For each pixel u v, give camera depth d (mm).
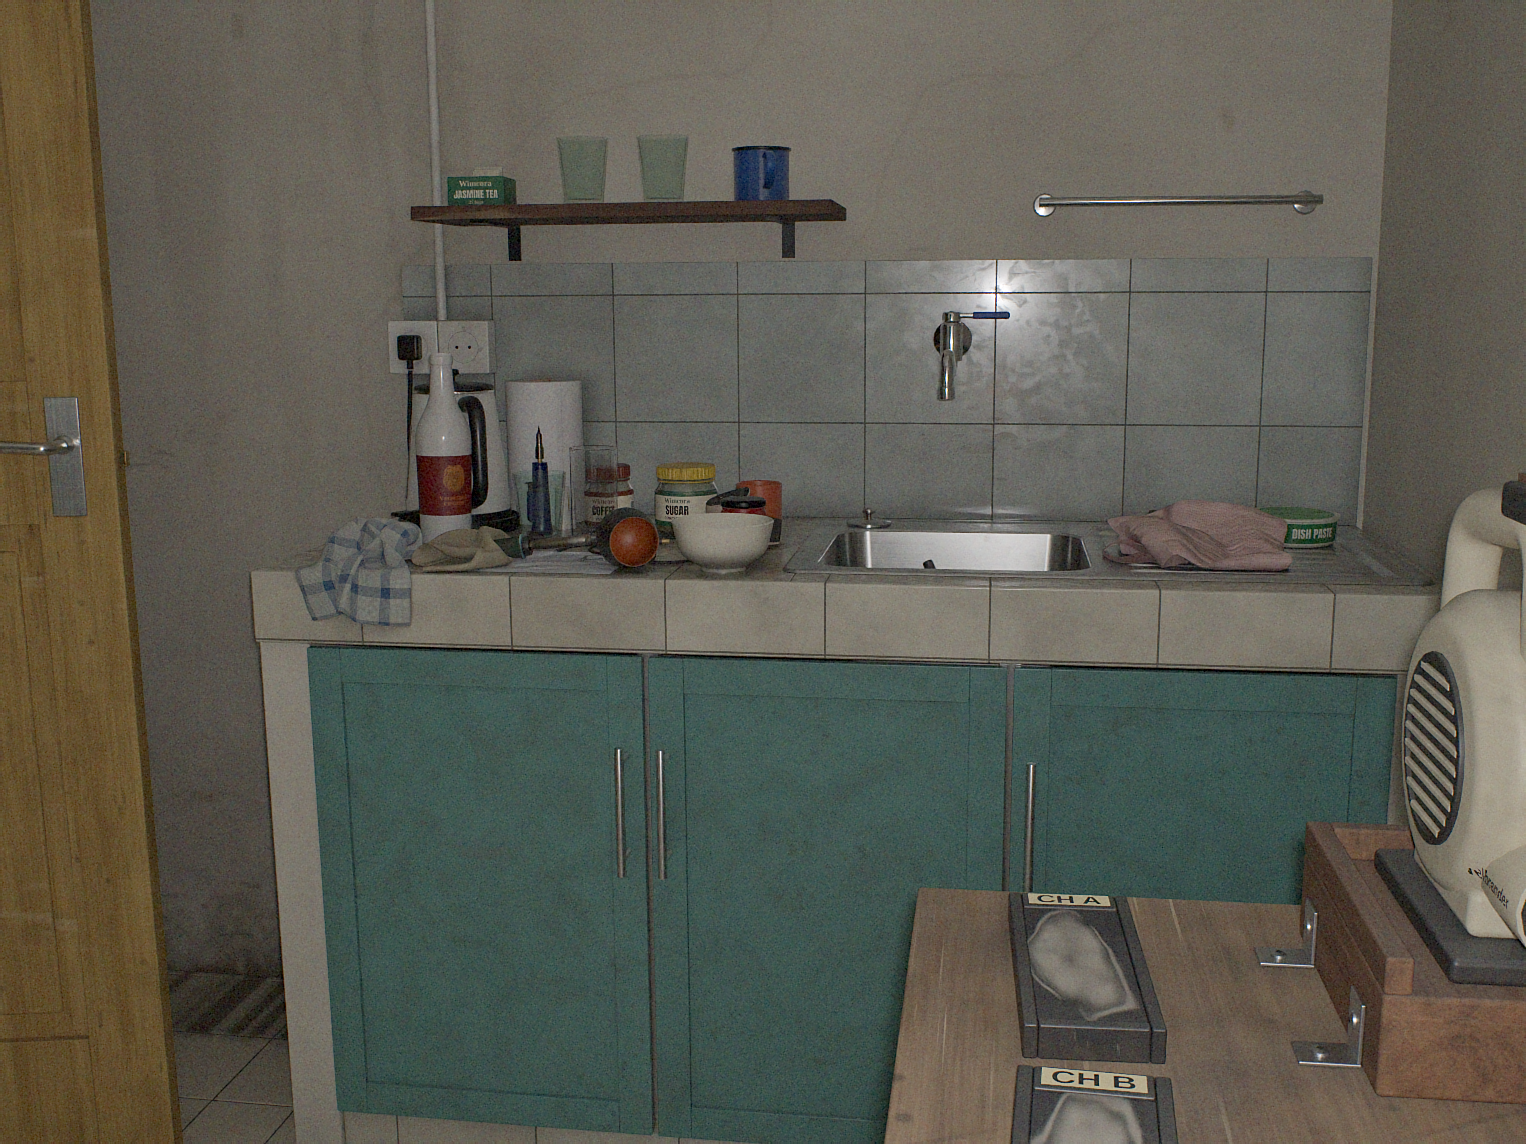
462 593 2008
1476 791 778
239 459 2659
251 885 2806
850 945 2021
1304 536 2189
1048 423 2438
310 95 2525
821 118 2413
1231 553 2089
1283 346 2364
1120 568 2049
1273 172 2329
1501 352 1750
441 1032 2134
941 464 2474
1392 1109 771
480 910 2091
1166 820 1929
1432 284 2035
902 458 2482
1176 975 928
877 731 1964
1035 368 2425
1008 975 930
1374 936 795
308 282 2584
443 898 2096
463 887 2089
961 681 1927
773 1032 2060
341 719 2061
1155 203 2278
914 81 2382
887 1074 2047
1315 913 927
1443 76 1996
